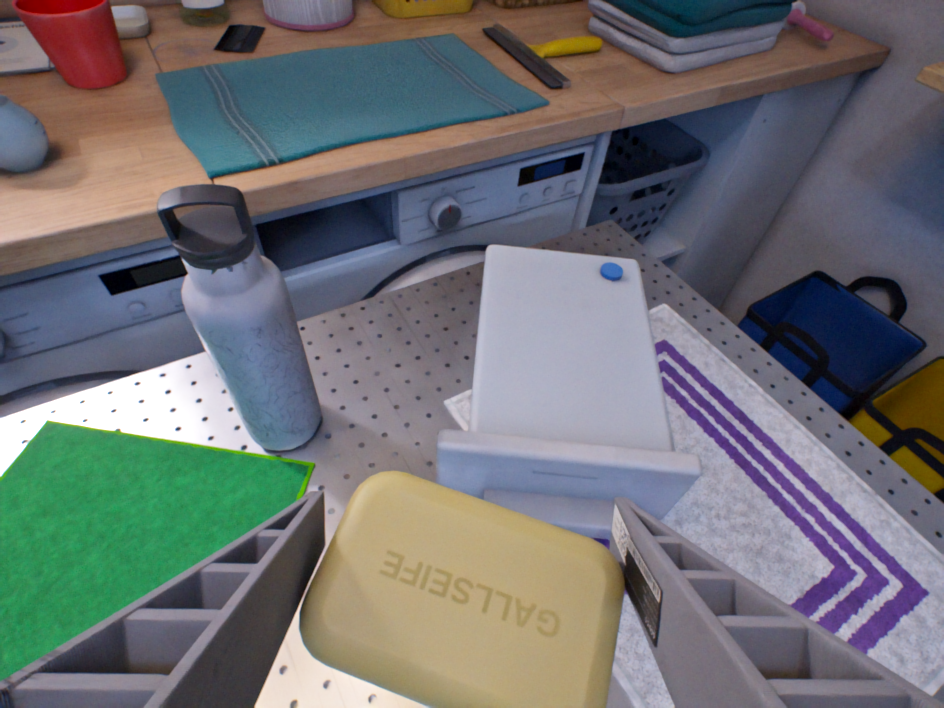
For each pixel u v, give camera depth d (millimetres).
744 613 105
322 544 147
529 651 121
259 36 873
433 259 908
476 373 485
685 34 870
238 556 115
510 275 574
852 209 1293
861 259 1316
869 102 1184
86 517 453
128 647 89
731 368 624
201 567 105
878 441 1092
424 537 133
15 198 556
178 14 915
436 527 135
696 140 1186
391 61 851
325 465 505
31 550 432
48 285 594
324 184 645
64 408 522
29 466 478
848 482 536
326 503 481
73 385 696
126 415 523
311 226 851
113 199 568
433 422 547
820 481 534
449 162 720
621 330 533
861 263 1319
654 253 1312
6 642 390
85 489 469
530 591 128
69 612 406
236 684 92
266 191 612
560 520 447
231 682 90
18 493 462
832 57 1045
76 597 413
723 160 1166
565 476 433
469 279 695
